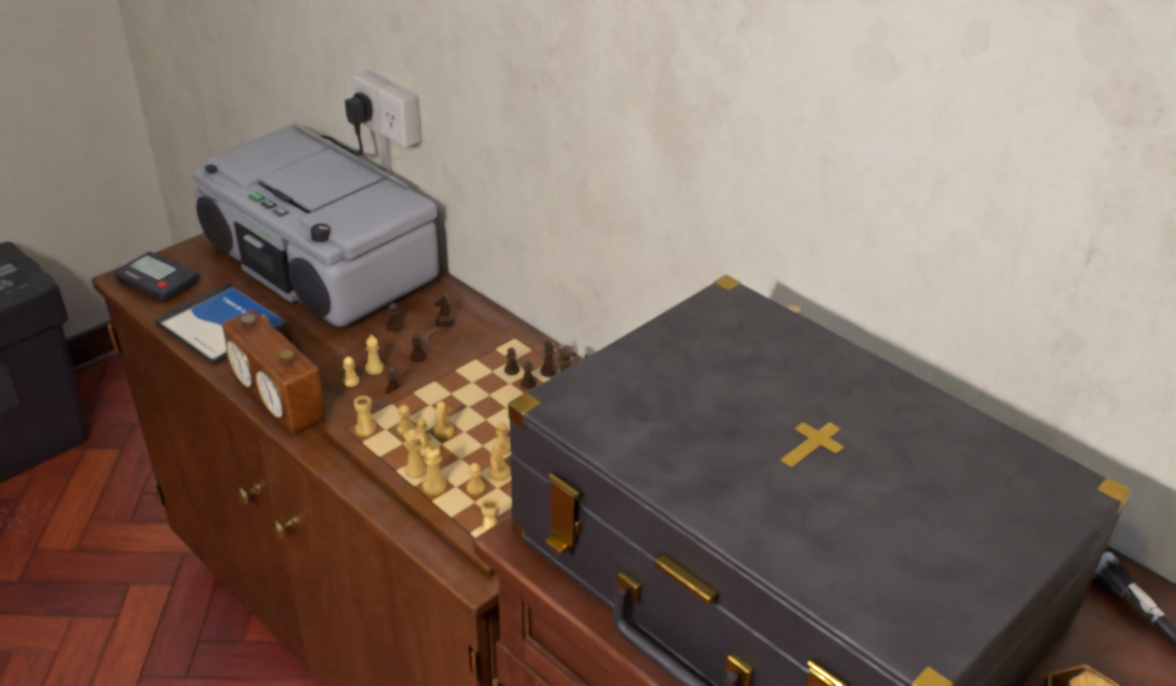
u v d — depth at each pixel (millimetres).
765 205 1293
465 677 1421
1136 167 974
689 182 1363
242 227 1736
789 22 1163
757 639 919
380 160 1834
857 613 858
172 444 1880
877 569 892
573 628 1067
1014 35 1001
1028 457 997
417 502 1406
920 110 1100
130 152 2452
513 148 1576
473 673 1383
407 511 1413
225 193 1735
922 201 1143
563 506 1023
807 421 1026
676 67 1299
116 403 2503
